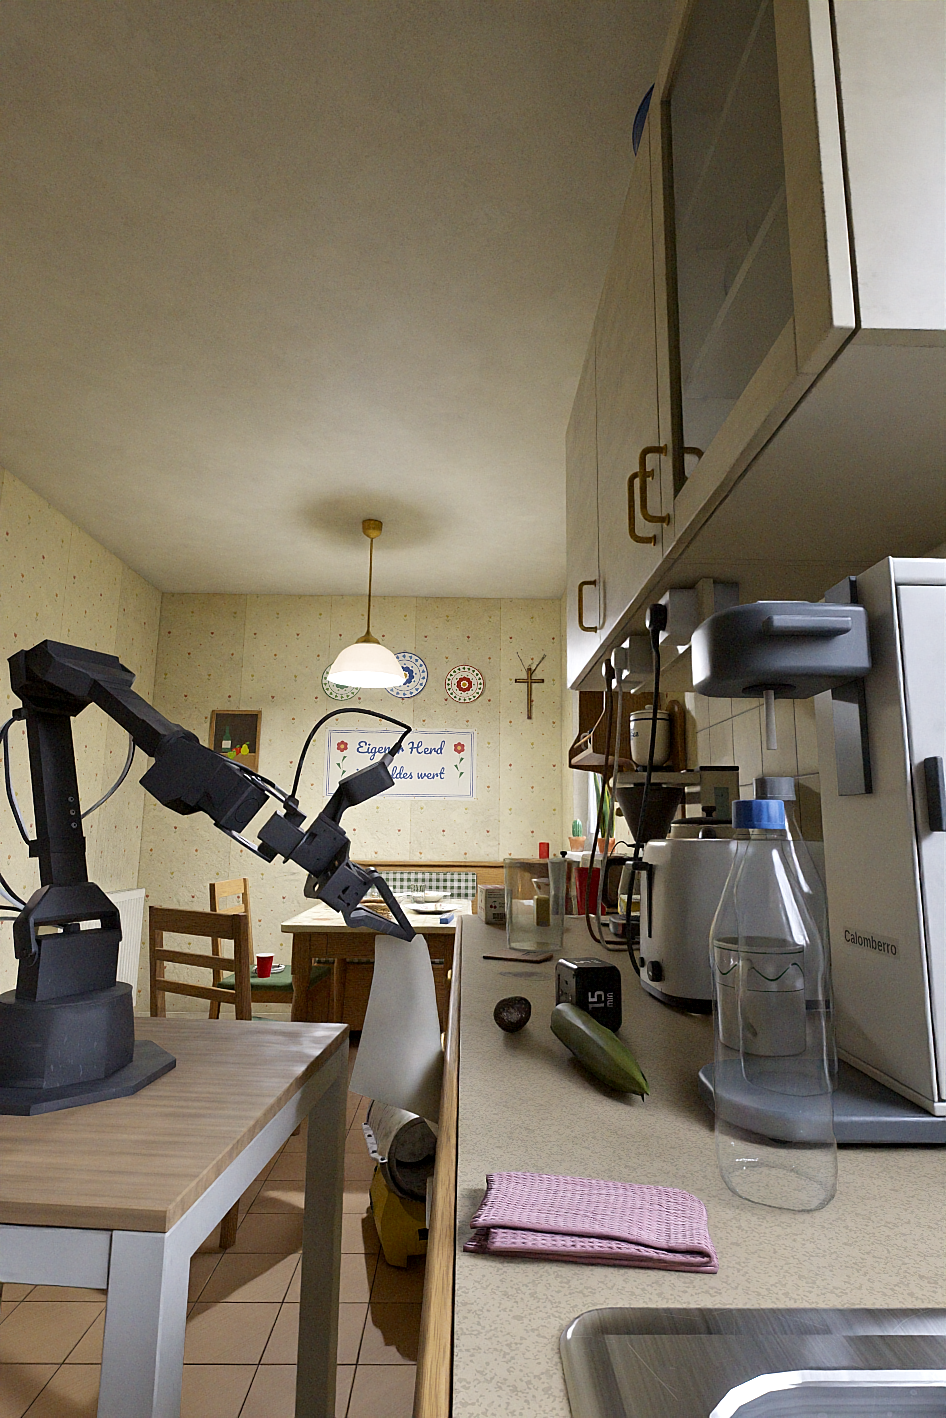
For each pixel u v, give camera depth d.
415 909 3.091
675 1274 0.331
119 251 1.871
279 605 4.578
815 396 0.597
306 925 2.705
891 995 0.511
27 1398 1.417
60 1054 0.692
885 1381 0.267
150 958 2.243
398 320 2.113
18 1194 0.503
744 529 0.859
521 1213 0.356
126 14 1.323
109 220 1.775
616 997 0.731
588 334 2.163
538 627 4.583
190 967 4.217
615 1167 0.436
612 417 1.312
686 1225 0.350
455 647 4.553
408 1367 1.513
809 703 1.234
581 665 1.627
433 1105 0.657
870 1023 0.536
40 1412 1.384
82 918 0.780
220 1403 1.412
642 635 1.324
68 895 0.764
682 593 1.038
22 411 2.598
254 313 2.091
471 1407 0.253
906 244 0.527
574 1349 0.276
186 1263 0.511
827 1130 0.460
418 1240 1.838
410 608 4.589
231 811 0.668
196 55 1.393
